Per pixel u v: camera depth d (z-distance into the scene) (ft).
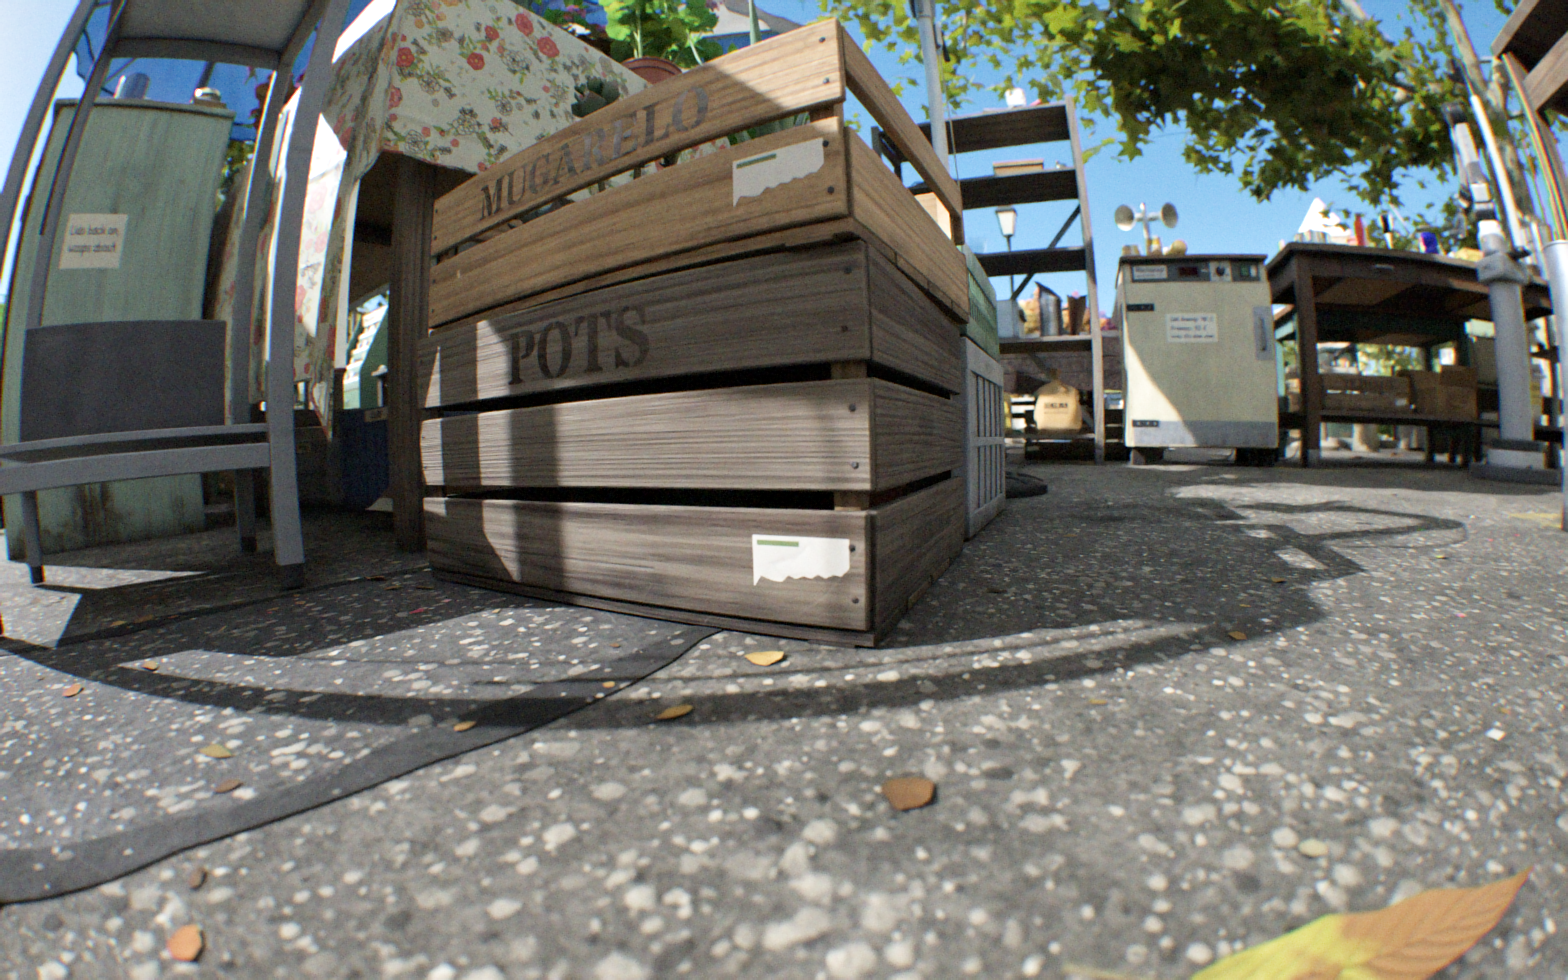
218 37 1.424
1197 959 0.296
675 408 1.186
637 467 1.242
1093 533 2.157
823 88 0.955
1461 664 0.570
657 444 1.214
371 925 0.354
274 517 1.416
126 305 2.127
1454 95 4.960
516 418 1.405
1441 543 1.380
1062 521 2.499
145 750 0.497
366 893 0.391
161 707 0.628
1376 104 7.560
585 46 2.450
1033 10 9.300
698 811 0.578
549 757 0.680
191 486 2.650
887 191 1.129
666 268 1.170
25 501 1.062
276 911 0.331
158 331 1.149
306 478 4.292
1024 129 7.451
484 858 0.473
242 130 7.184
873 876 0.466
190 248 2.466
